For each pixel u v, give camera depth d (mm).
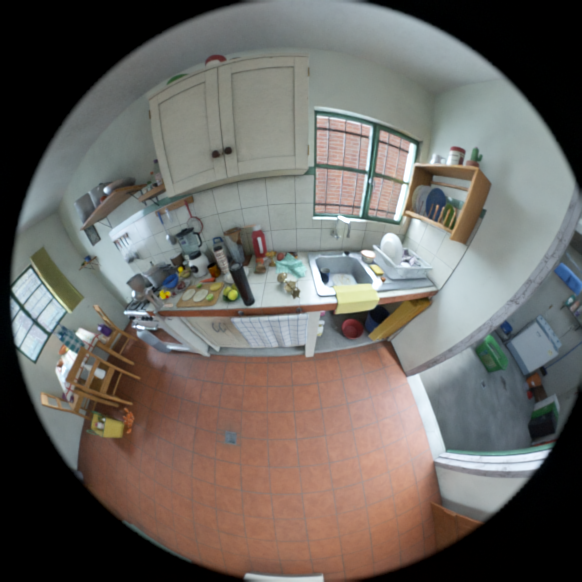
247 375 1108
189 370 1040
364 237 1032
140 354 996
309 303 659
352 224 947
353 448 608
